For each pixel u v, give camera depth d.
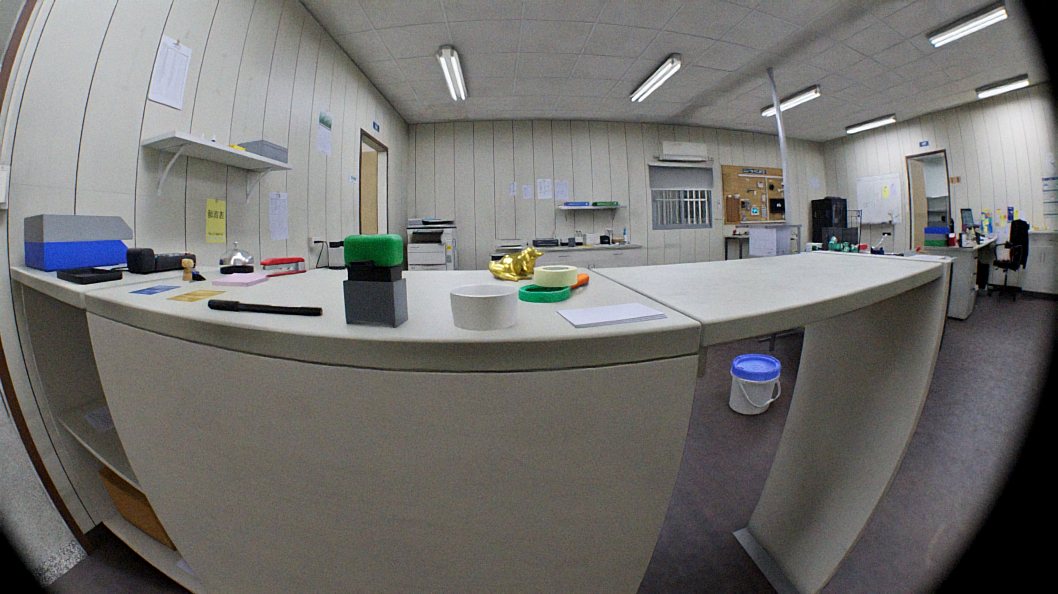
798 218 5.407
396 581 0.274
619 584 0.270
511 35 2.841
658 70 3.269
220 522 0.278
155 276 0.504
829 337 0.608
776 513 0.598
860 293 0.278
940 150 2.225
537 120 5.493
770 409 1.429
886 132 3.485
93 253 0.524
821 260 0.546
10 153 0.290
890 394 0.359
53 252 0.381
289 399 0.277
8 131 0.264
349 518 0.275
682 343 0.272
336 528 0.276
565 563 0.272
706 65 3.104
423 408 0.275
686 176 5.417
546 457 0.273
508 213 5.493
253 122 1.711
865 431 0.399
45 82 0.387
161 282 0.448
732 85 3.505
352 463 0.276
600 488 0.272
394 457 0.275
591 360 0.273
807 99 3.206
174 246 1.131
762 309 0.287
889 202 3.585
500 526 0.273
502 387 0.274
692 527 0.808
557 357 0.274
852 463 0.400
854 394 0.475
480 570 0.273
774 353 2.158
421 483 0.275
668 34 2.613
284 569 0.277
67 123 0.528
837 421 0.506
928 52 1.237
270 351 0.277
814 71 2.628
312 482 0.276
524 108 4.902
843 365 0.537
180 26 1.004
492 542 0.273
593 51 3.096
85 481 0.352
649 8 2.258
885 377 0.389
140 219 0.933
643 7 2.257
